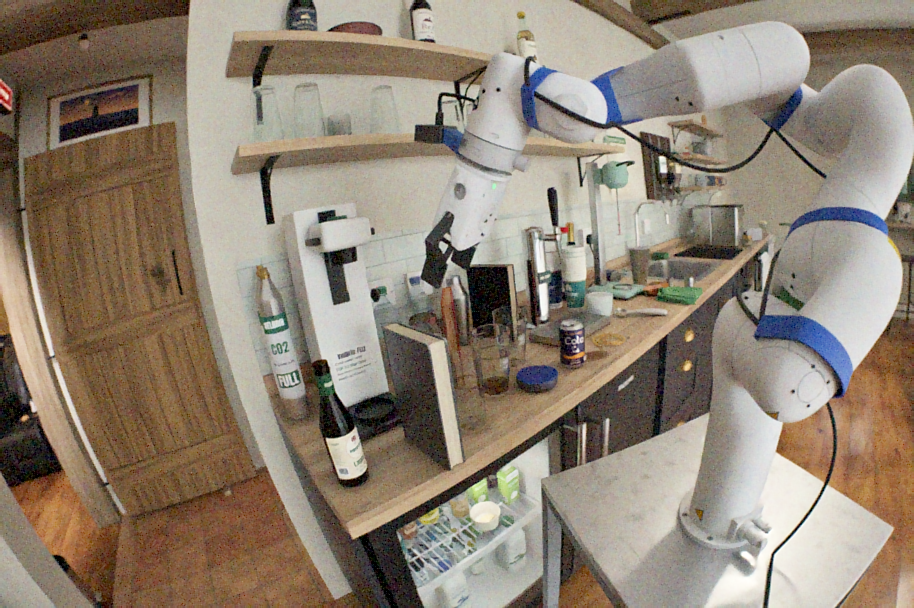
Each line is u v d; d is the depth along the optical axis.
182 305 1.620
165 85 1.464
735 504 0.341
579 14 1.702
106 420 1.369
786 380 0.237
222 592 1.094
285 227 0.795
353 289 0.820
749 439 0.321
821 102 0.276
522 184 1.527
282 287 0.980
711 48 0.286
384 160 1.140
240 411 1.956
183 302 1.623
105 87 1.229
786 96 0.302
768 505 0.380
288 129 0.939
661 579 0.334
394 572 0.612
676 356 1.292
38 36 0.456
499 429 0.724
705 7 1.755
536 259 1.220
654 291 1.440
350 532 0.506
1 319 2.881
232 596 1.085
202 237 0.832
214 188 0.836
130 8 0.621
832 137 0.283
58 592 0.504
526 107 0.373
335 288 0.786
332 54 0.850
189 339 1.672
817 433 1.487
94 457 1.356
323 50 0.812
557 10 1.587
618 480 0.527
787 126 0.346
